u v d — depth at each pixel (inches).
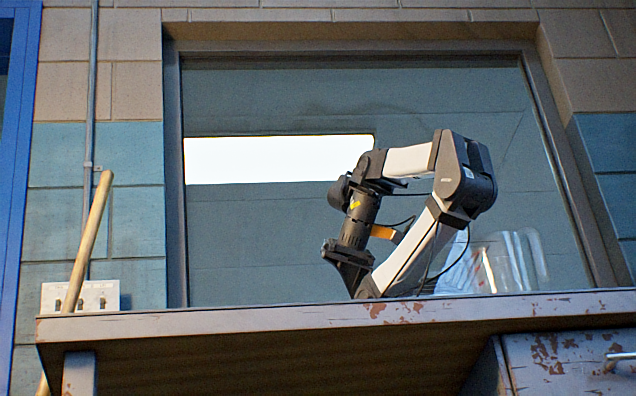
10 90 89.87
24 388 72.80
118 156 87.19
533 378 53.50
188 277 84.38
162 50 100.14
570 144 97.83
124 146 87.97
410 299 53.91
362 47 103.15
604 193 90.93
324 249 67.07
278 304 52.77
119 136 88.61
